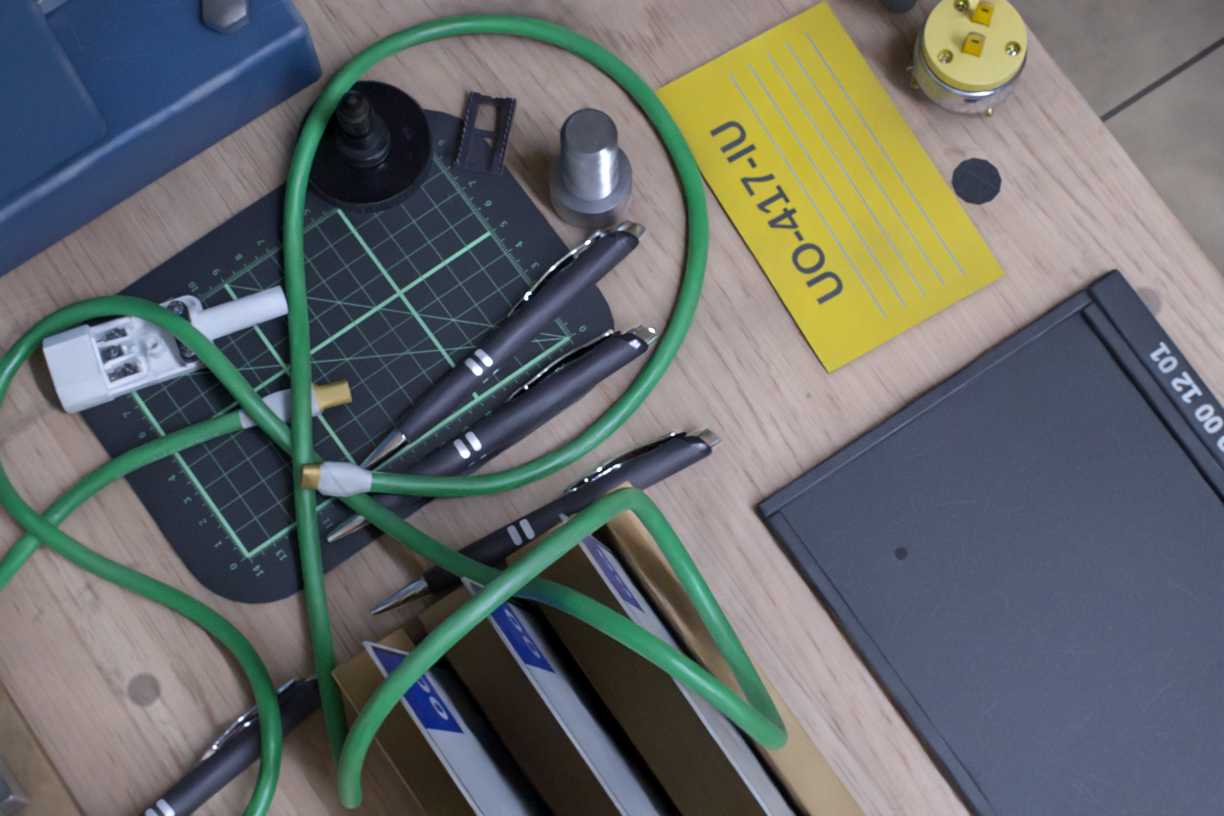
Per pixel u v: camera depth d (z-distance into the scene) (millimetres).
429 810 809
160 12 875
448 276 899
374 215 905
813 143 912
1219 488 872
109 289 902
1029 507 876
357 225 904
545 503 881
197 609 863
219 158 914
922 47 883
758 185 908
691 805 809
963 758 854
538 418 877
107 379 876
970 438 883
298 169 892
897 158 910
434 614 826
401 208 906
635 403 883
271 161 914
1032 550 872
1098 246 903
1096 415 884
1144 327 887
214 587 871
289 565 873
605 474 874
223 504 878
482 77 921
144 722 862
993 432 883
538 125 916
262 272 900
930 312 895
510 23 918
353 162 900
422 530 878
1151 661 862
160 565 876
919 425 884
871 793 854
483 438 872
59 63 792
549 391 876
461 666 821
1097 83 1878
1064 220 906
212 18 866
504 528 869
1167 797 850
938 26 879
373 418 886
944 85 883
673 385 891
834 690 863
